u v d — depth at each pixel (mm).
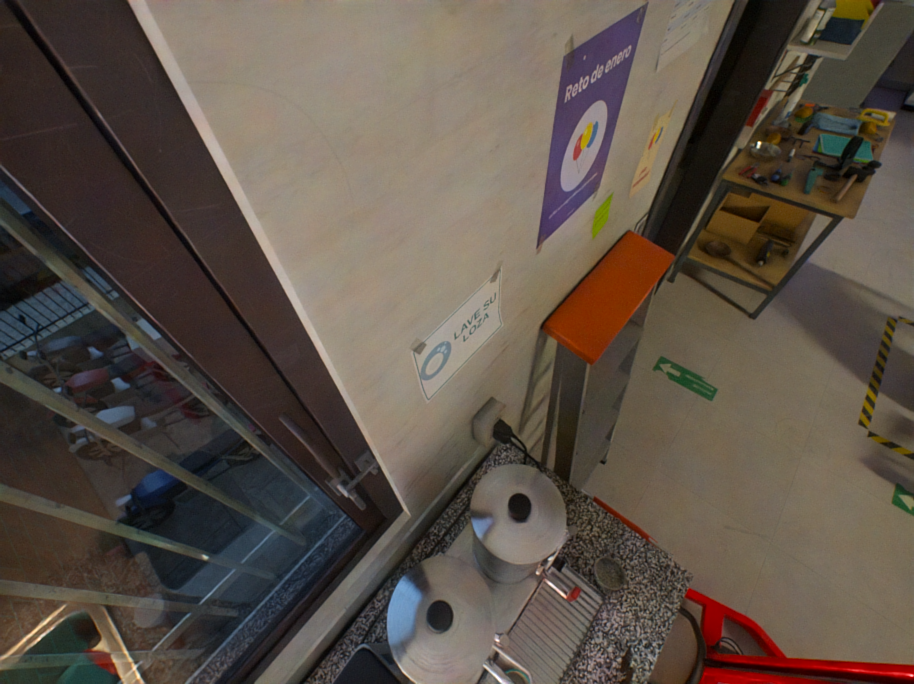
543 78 434
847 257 2814
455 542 877
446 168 386
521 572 691
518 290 702
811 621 1589
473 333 642
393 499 813
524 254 641
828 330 2441
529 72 410
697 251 2551
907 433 2033
